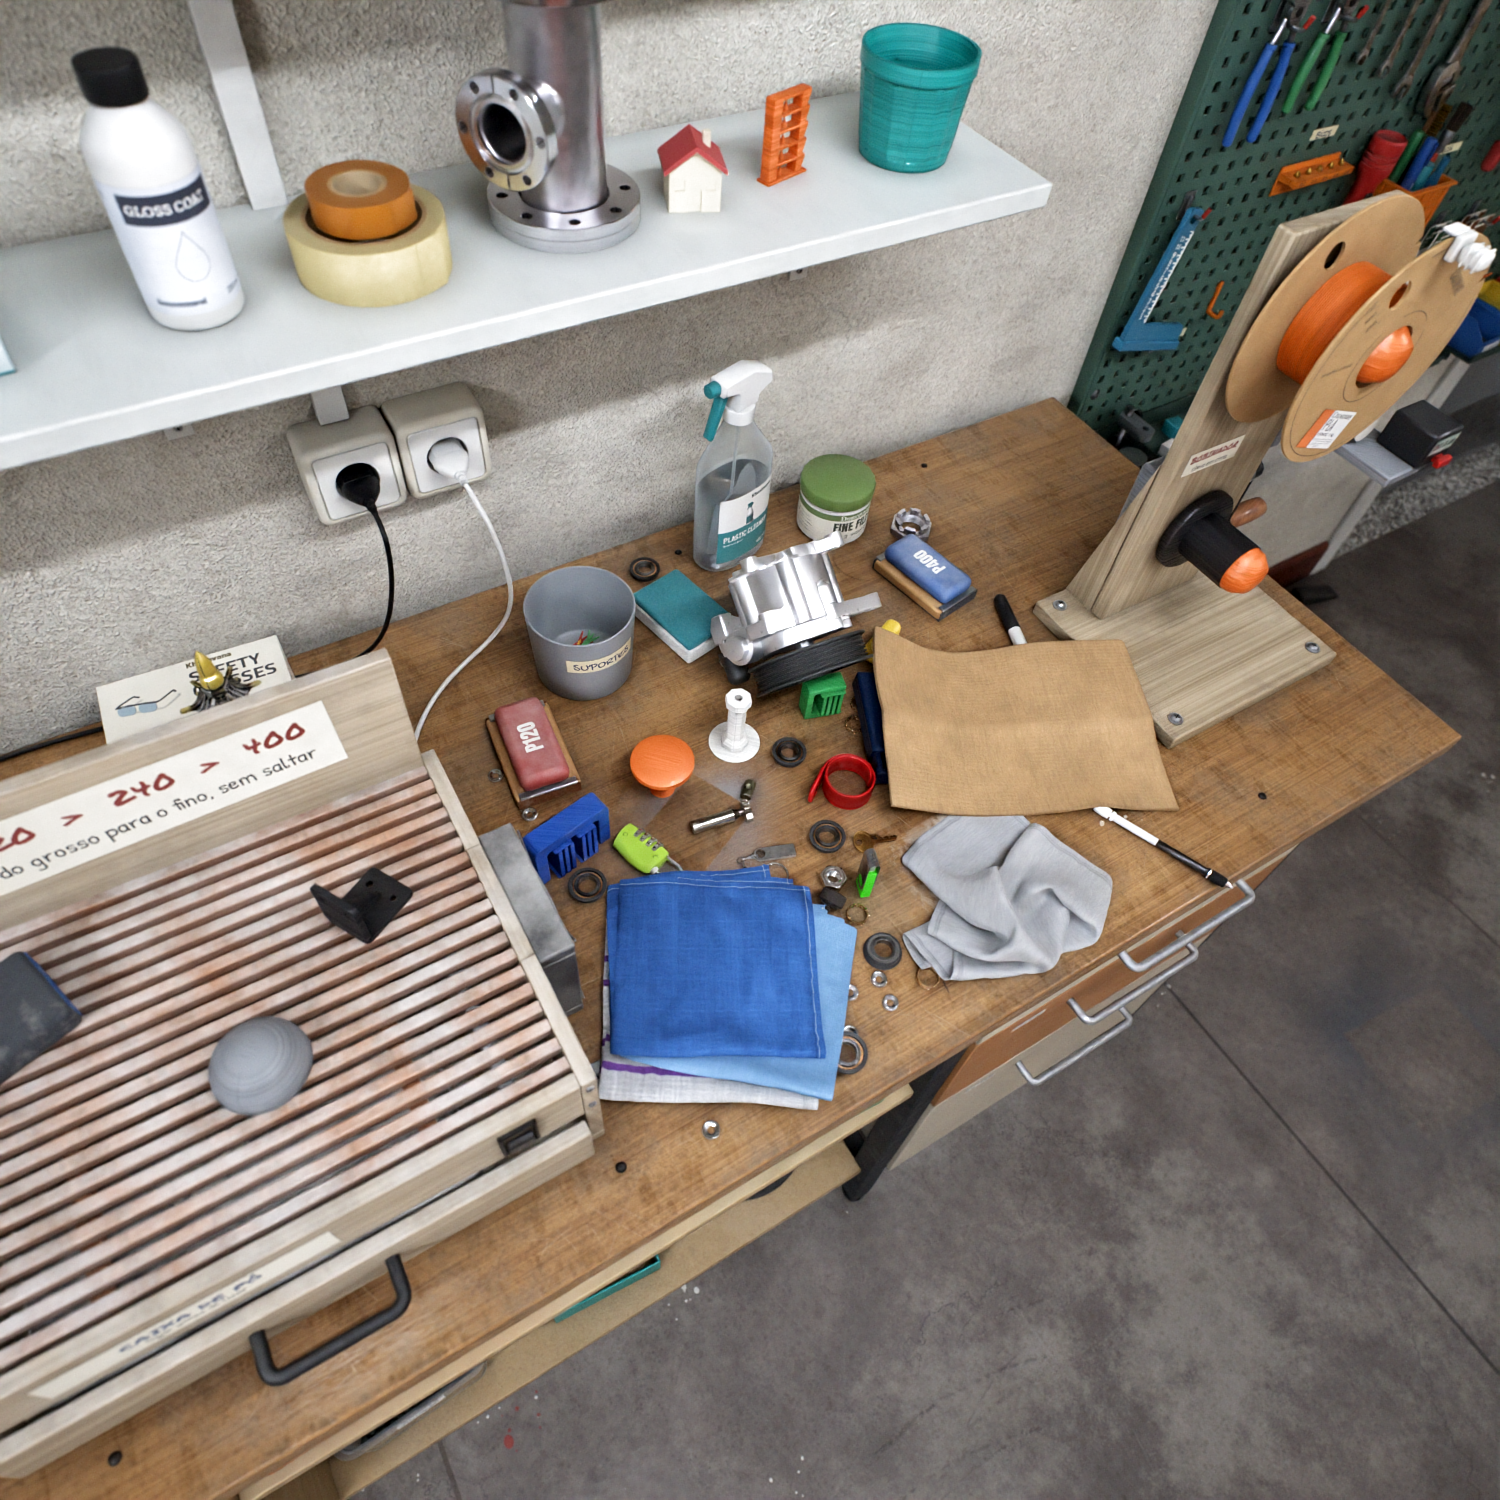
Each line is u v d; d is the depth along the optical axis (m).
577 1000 0.813
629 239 0.756
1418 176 1.426
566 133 0.697
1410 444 0.948
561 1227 0.743
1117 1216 1.624
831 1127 0.815
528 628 0.984
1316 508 2.306
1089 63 1.065
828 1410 1.441
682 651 1.069
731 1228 1.430
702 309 1.035
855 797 0.962
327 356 0.645
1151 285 1.321
